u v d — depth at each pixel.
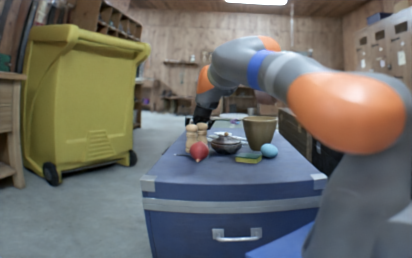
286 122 2.151
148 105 5.528
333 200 0.360
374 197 0.334
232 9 6.322
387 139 0.347
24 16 1.604
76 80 1.448
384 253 0.275
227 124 2.048
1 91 0.932
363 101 0.355
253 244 0.539
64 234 0.613
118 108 1.781
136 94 3.551
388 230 0.297
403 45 3.299
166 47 6.042
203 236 0.522
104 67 1.710
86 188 1.172
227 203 0.573
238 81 0.651
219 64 0.670
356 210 0.326
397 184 0.352
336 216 0.340
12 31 1.456
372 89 0.380
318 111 0.378
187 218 0.535
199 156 0.774
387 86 0.396
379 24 3.975
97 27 2.674
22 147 1.192
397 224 0.297
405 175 0.368
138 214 1.017
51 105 1.241
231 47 0.694
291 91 0.483
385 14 4.297
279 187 0.617
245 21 6.602
